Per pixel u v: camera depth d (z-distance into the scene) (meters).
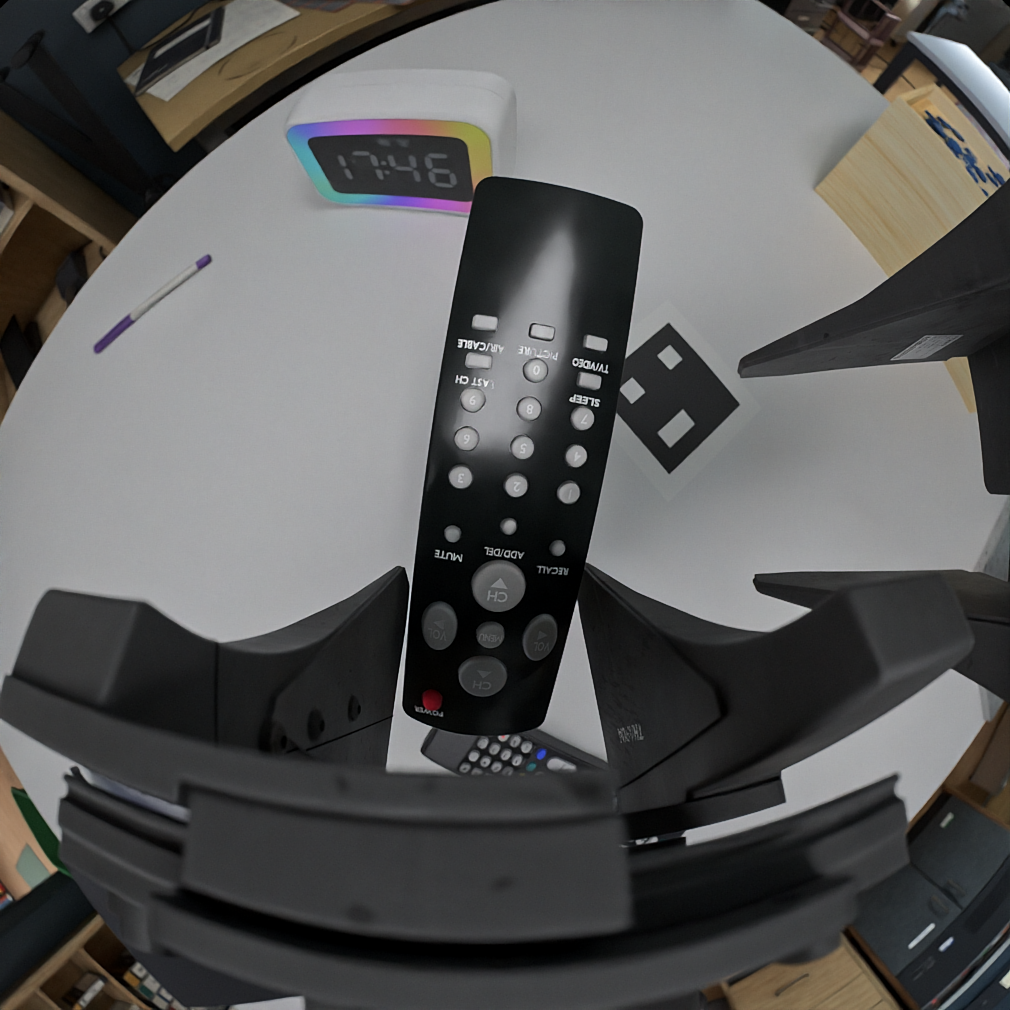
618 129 0.274
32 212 0.409
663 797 0.075
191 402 0.277
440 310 0.274
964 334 0.061
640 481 0.271
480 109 0.174
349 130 0.187
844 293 0.270
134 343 0.278
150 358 0.278
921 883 0.694
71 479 0.278
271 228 0.277
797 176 0.272
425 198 0.255
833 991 0.558
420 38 0.279
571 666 0.271
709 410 0.271
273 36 0.288
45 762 0.278
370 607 0.103
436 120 0.178
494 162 0.209
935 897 0.571
